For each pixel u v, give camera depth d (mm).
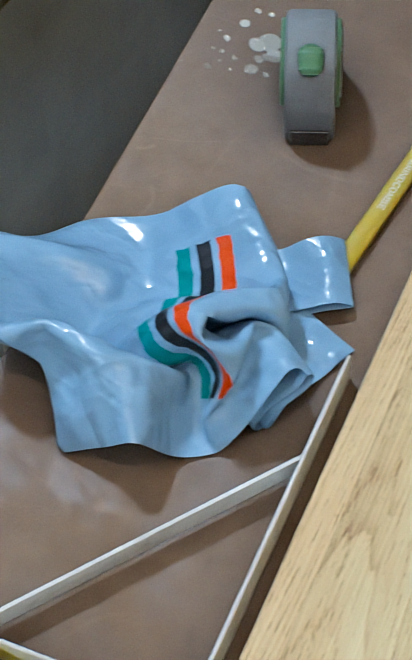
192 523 1029
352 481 1031
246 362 1061
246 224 1116
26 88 1810
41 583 1020
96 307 1126
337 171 1192
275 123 1219
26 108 1828
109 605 1011
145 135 1216
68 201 2009
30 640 1000
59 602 1013
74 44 1861
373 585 992
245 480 1056
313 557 1003
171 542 1033
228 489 1052
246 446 1069
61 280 1124
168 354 1055
